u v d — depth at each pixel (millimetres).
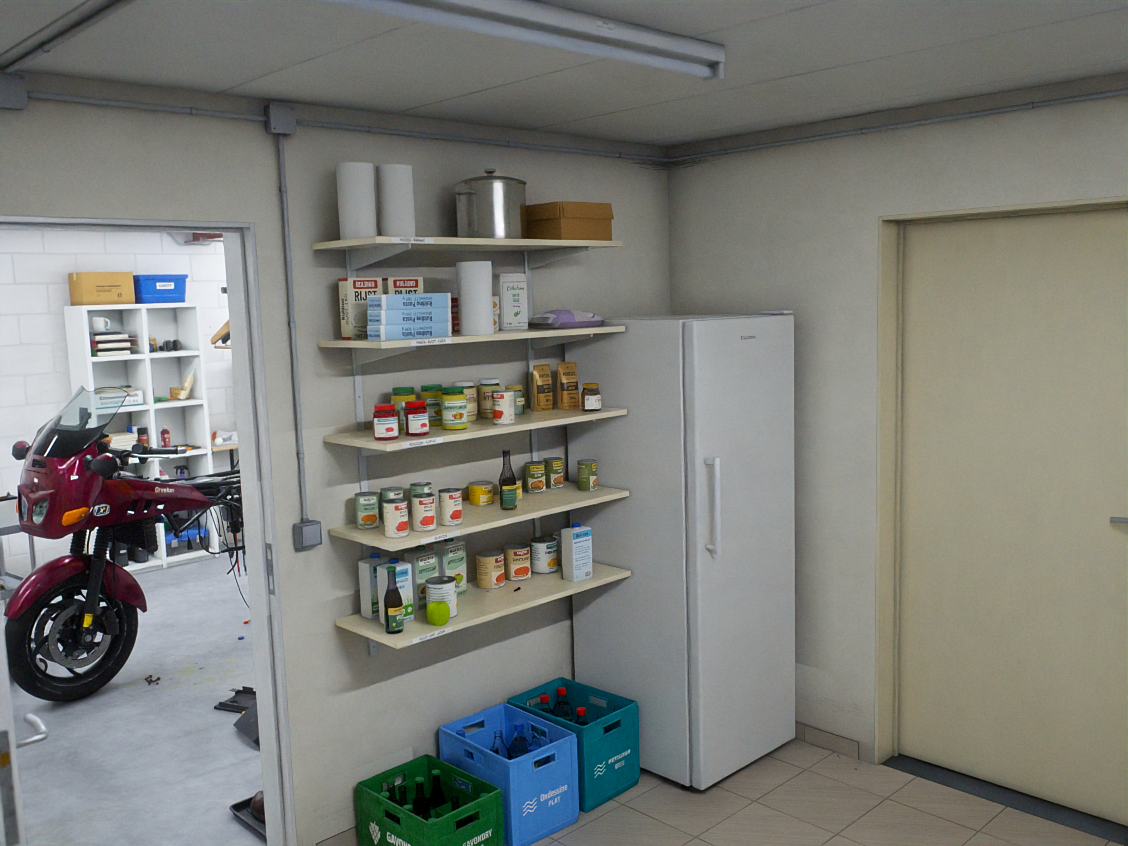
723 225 4143
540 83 2937
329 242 3092
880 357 3711
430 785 3598
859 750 3957
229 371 7811
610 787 3702
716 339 3542
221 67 2614
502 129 3678
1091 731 3457
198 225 2925
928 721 3885
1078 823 3448
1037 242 3407
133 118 2779
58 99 2628
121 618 4965
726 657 3712
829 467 3914
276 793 3295
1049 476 3463
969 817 3510
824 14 2288
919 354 3748
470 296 3224
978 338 3585
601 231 3584
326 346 3170
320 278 3209
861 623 3889
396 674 3518
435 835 3138
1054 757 3556
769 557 3859
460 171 3560
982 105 3350
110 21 2163
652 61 2390
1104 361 3299
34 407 6867
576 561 3643
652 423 3642
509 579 3701
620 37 2286
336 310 3257
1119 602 3347
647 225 4252
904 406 3813
